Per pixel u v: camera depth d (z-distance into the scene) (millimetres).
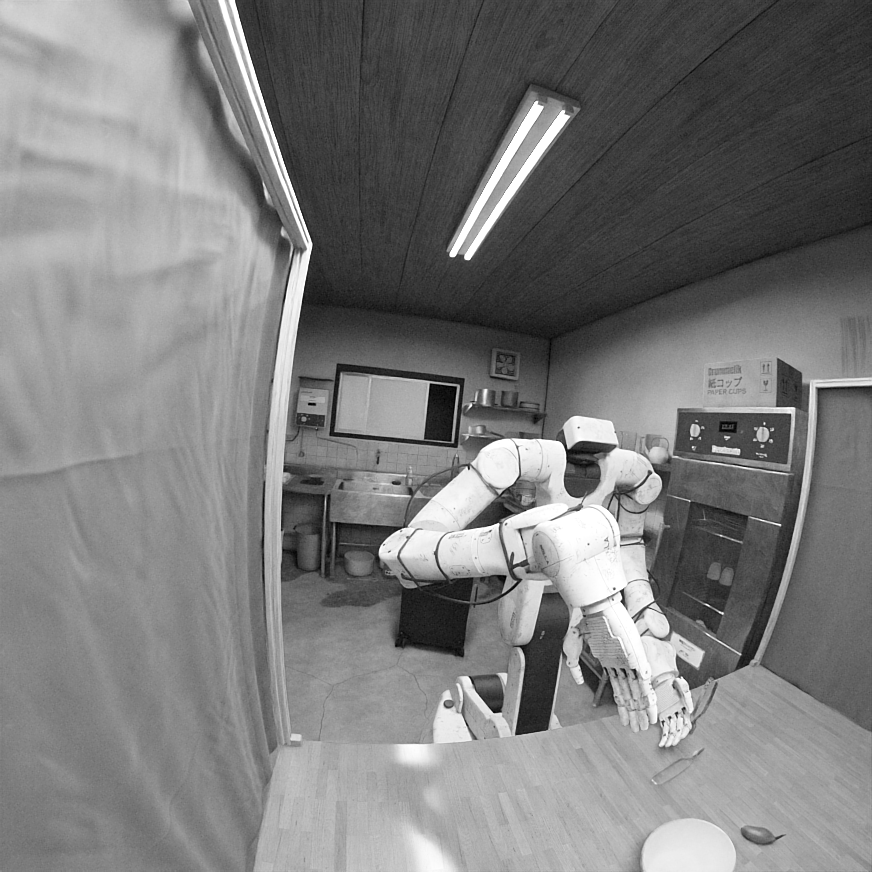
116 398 160
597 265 1921
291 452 3352
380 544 3574
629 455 854
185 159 163
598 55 574
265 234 349
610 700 1579
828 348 975
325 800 389
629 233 1497
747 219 1055
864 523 490
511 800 420
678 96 618
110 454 158
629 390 2456
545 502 846
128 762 118
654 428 2172
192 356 246
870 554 452
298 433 3296
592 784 439
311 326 3308
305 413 3224
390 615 2453
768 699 547
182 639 241
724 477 1140
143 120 106
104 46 51
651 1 330
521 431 3776
